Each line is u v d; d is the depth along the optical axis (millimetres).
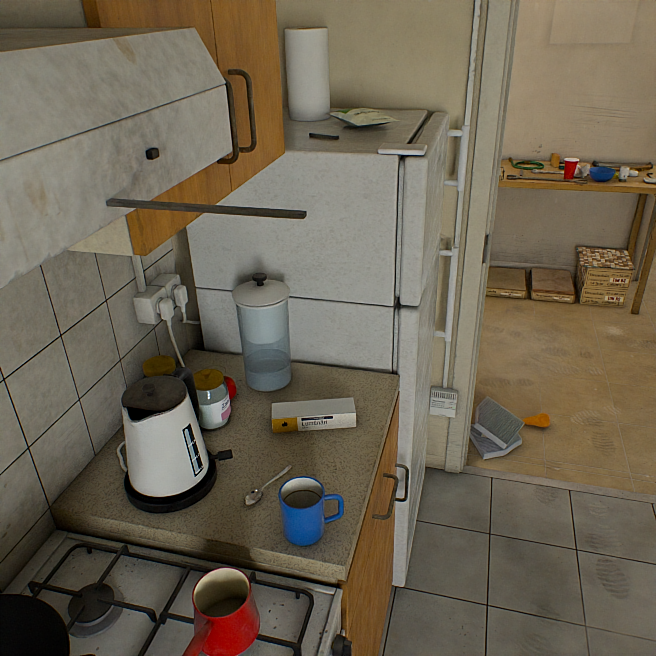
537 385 3005
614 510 2284
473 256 2001
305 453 1273
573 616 1907
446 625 1889
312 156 1330
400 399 1593
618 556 2102
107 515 1135
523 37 3507
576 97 3588
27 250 397
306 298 1520
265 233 1453
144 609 971
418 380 1641
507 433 2571
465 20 1684
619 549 2128
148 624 992
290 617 996
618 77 3485
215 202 1003
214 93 633
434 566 2081
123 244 811
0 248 375
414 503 2008
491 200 1907
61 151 419
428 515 2281
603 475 2447
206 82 620
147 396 1087
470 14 1674
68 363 1163
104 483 1209
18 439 1054
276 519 1116
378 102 1849
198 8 882
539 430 2702
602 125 3626
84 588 1025
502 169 3650
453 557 2112
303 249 1448
